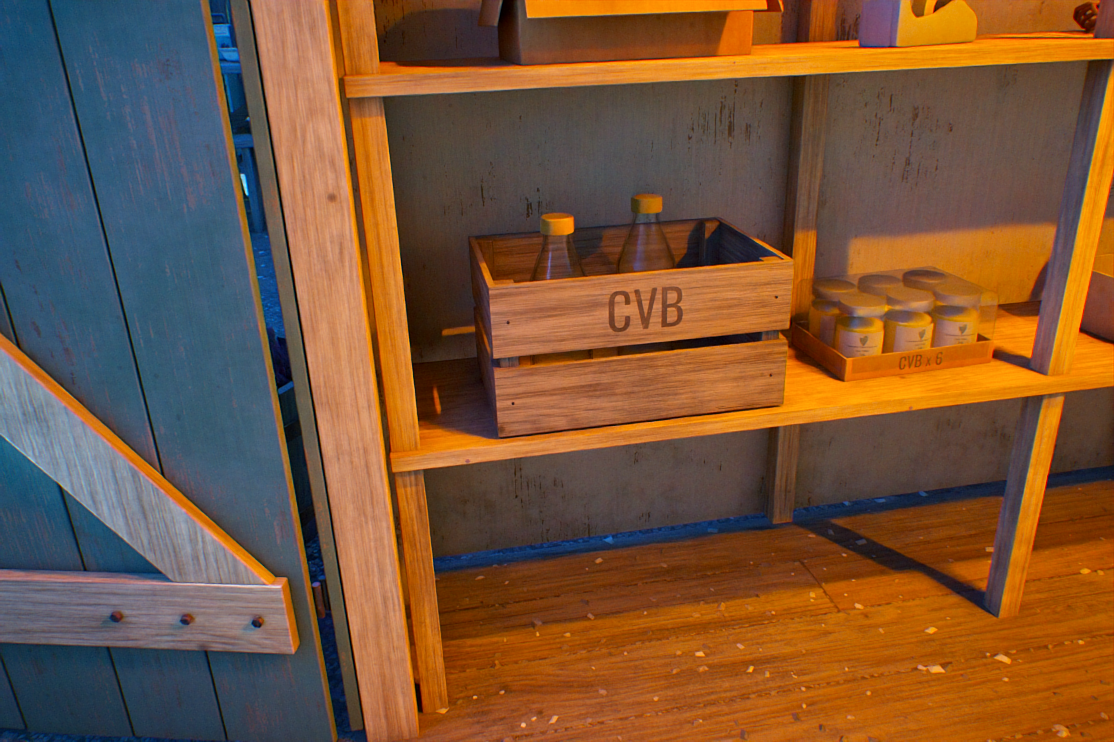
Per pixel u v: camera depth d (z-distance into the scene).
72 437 0.945
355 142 0.899
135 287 0.888
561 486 1.492
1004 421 1.620
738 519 1.629
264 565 1.013
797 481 1.582
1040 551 1.500
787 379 1.204
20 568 1.049
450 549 1.498
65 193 0.855
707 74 0.929
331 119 0.846
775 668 1.258
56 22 0.791
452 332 1.348
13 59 0.808
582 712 1.192
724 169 1.331
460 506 1.469
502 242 1.226
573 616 1.383
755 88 1.292
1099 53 1.005
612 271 1.274
